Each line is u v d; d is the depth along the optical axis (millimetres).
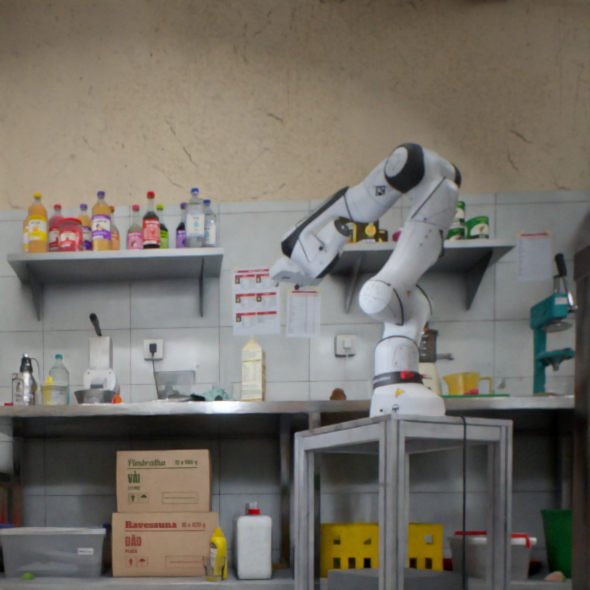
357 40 2699
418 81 2690
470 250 2494
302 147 2727
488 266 2659
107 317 2795
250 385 2238
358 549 2289
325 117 2717
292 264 2094
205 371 2777
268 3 2716
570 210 2668
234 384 2772
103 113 2771
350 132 2713
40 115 2787
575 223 2669
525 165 2677
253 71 2728
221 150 2747
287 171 2734
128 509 2417
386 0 2687
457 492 2732
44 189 2796
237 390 2772
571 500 2706
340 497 2762
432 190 1542
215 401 2168
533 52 2660
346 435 1584
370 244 2482
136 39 2752
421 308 1649
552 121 2665
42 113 2786
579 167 2664
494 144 2681
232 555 2797
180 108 2751
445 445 1721
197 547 2389
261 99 2730
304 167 2729
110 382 2436
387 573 1452
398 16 2687
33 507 2841
